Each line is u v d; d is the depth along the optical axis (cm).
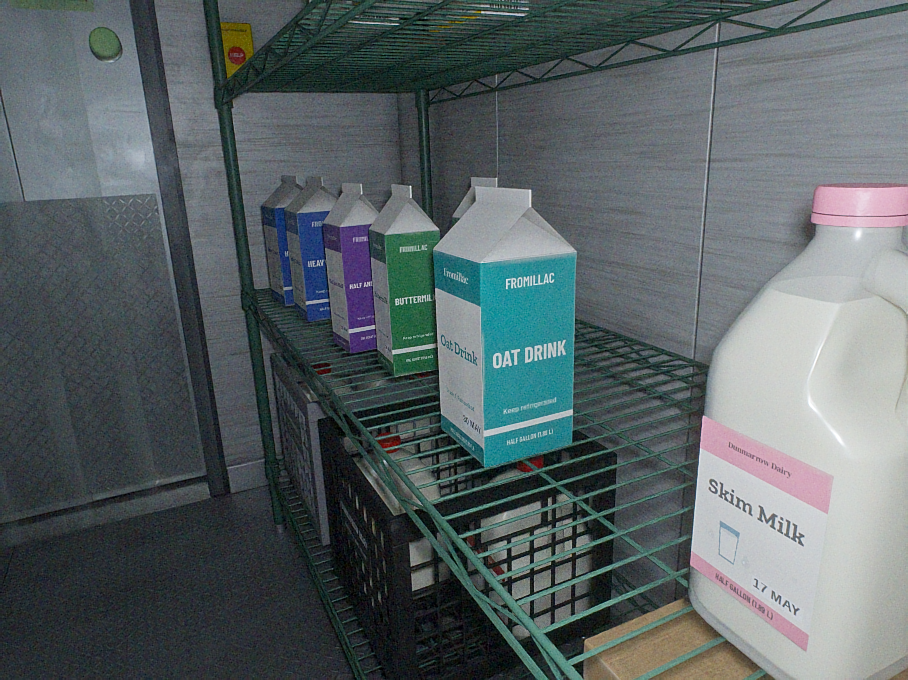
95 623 122.8
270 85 119.6
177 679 108.8
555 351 55.6
